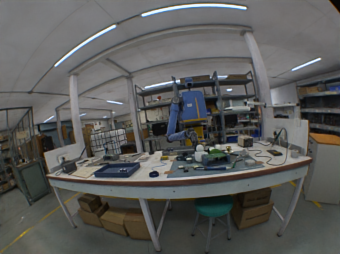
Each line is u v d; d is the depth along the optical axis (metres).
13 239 0.482
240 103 7.606
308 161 0.451
